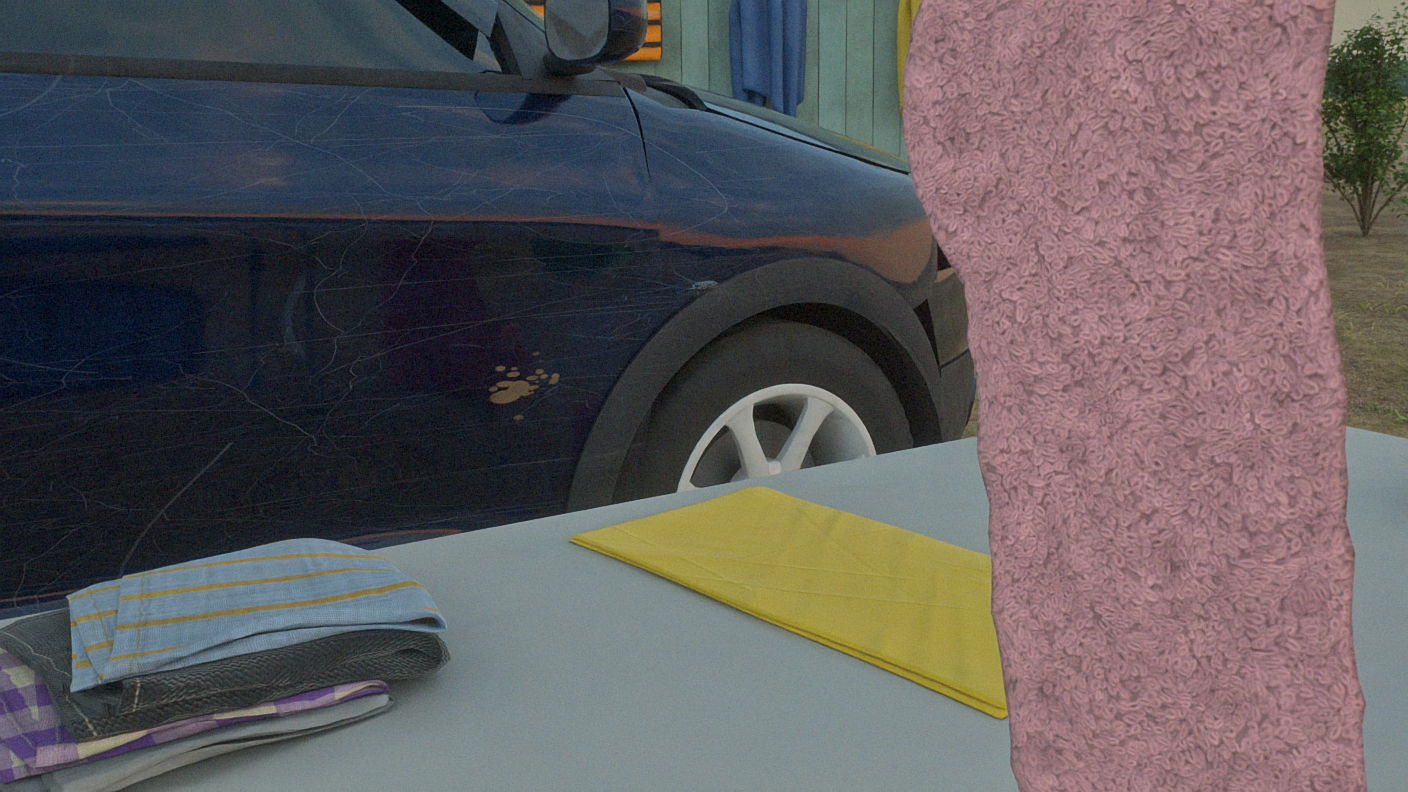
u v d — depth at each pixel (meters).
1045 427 0.253
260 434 1.773
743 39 6.772
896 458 0.912
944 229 0.259
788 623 0.620
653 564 0.699
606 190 1.964
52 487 1.654
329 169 1.746
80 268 1.602
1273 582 0.237
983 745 0.507
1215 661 0.245
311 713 0.531
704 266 2.058
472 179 1.851
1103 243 0.242
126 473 1.697
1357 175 9.273
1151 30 0.231
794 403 2.300
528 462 1.984
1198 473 0.240
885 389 2.345
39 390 1.614
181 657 0.514
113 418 1.667
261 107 1.707
